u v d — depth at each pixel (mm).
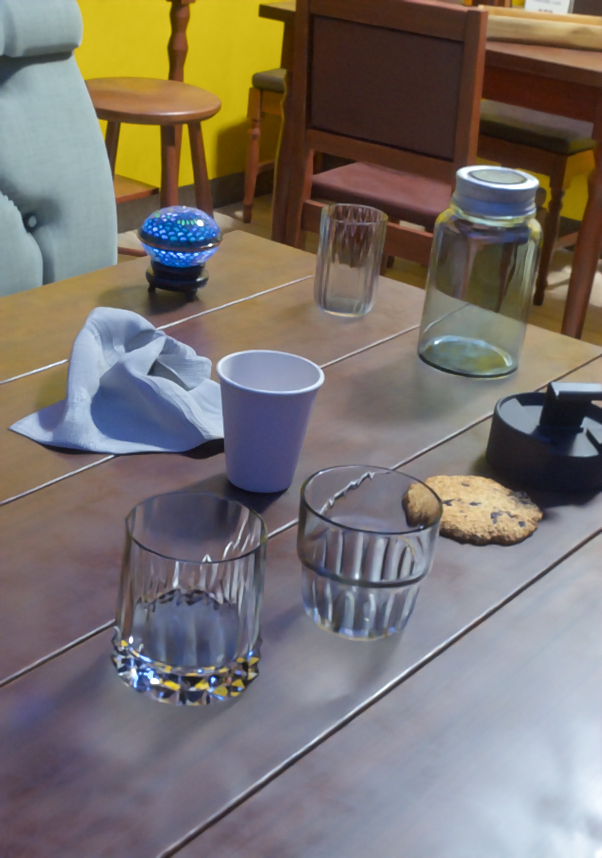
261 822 695
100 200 2352
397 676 818
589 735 779
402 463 1082
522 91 2901
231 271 1474
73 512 972
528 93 2893
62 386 1169
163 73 3947
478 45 2547
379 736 765
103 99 2712
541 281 3672
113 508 981
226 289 1421
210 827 689
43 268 2302
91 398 1110
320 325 1345
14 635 829
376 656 836
